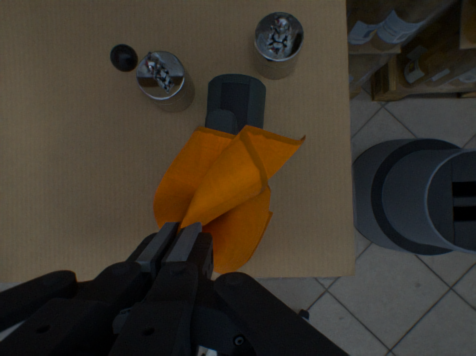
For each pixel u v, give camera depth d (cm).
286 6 40.2
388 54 100.4
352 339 112.2
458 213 92.2
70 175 40.4
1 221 40.6
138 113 40.4
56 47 41.0
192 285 8.4
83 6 41.0
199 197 13.0
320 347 6.2
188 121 40.2
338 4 40.0
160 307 6.8
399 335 111.7
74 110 40.7
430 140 93.6
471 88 100.1
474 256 111.7
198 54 40.4
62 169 40.5
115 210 40.1
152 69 31.0
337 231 39.1
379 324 112.1
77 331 6.4
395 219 89.4
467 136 113.0
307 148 39.6
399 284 112.3
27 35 41.2
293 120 39.7
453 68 95.1
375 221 93.9
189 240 11.4
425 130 113.5
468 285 111.5
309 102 39.7
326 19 40.0
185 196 20.8
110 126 40.5
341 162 39.4
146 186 40.1
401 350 111.6
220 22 40.4
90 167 40.4
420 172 78.5
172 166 23.3
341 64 39.7
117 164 40.3
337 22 39.9
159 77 33.3
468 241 73.0
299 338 6.5
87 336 6.7
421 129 113.6
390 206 89.7
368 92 114.7
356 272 112.9
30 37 41.1
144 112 40.4
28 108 40.9
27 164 40.7
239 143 13.8
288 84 39.9
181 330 6.5
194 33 40.5
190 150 22.4
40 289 8.4
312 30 40.0
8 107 41.0
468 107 113.2
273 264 39.3
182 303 6.9
